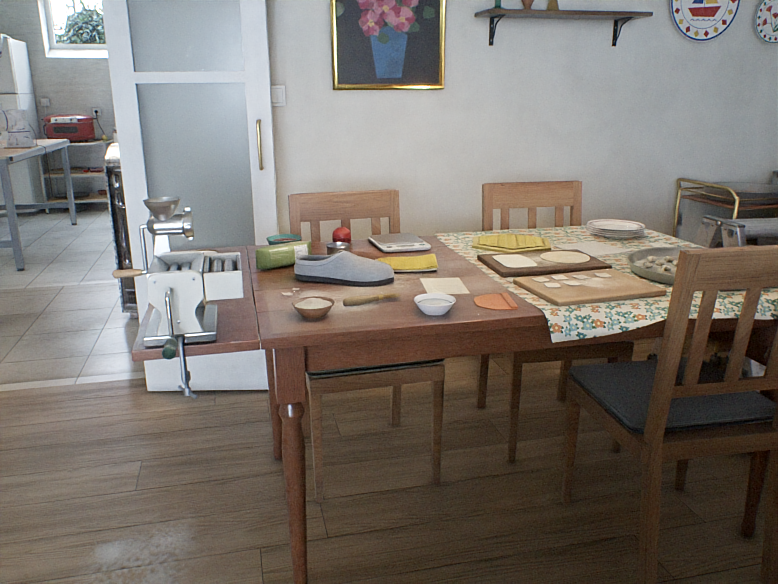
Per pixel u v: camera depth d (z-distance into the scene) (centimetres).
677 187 330.4
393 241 216.4
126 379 302.1
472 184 306.0
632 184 324.4
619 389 179.8
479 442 245.1
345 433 252.5
